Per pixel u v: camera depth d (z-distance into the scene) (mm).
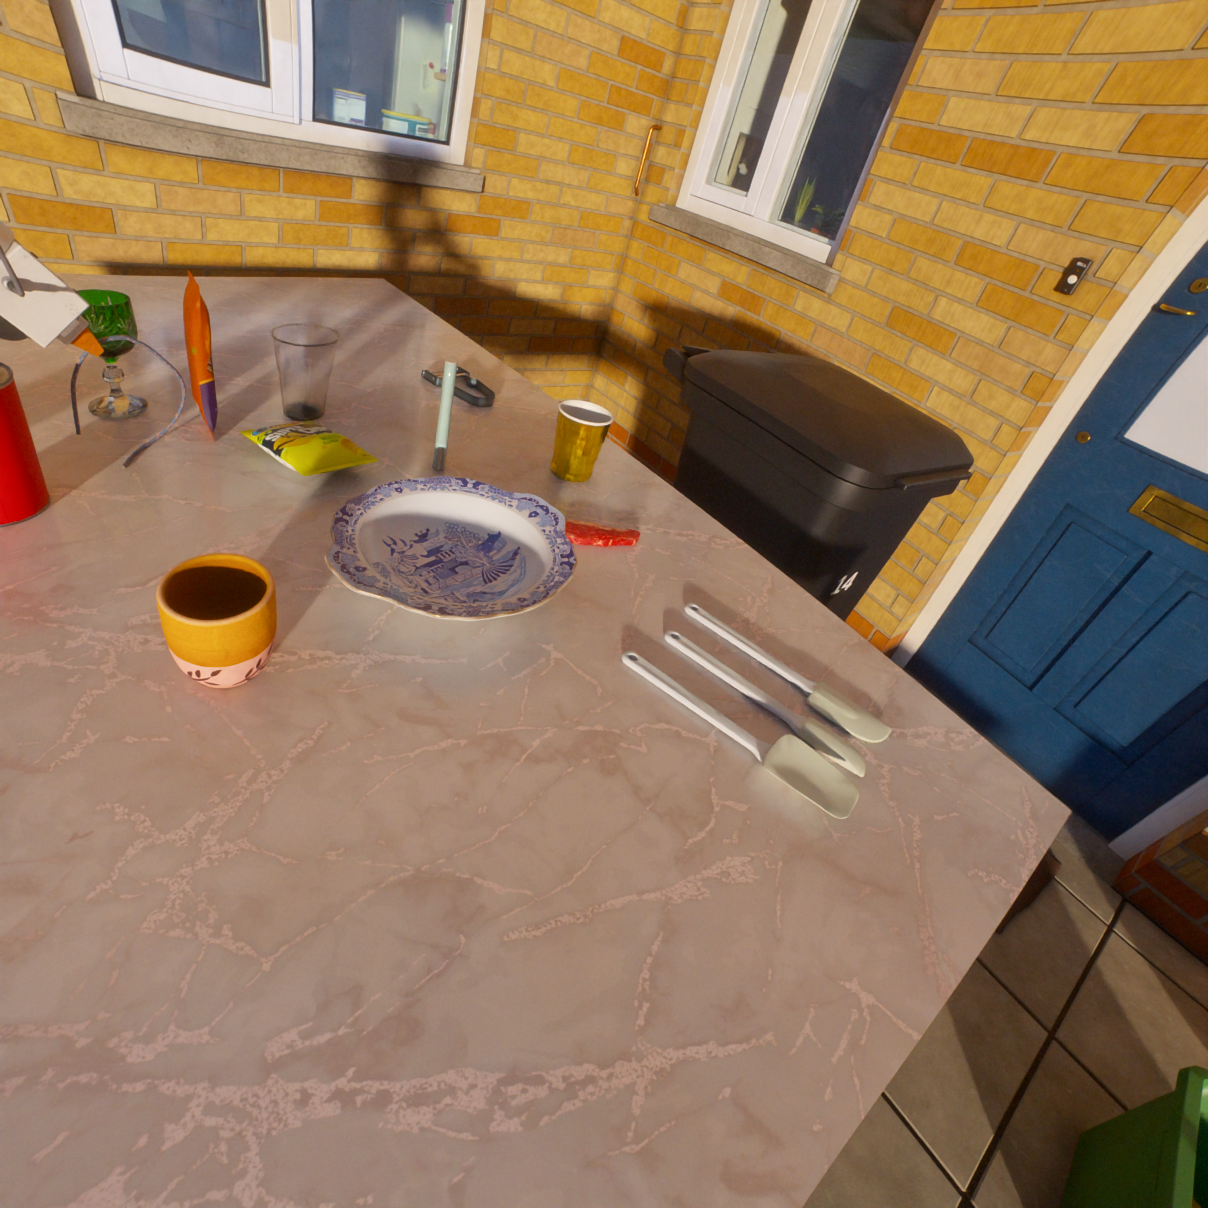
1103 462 1582
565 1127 329
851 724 642
